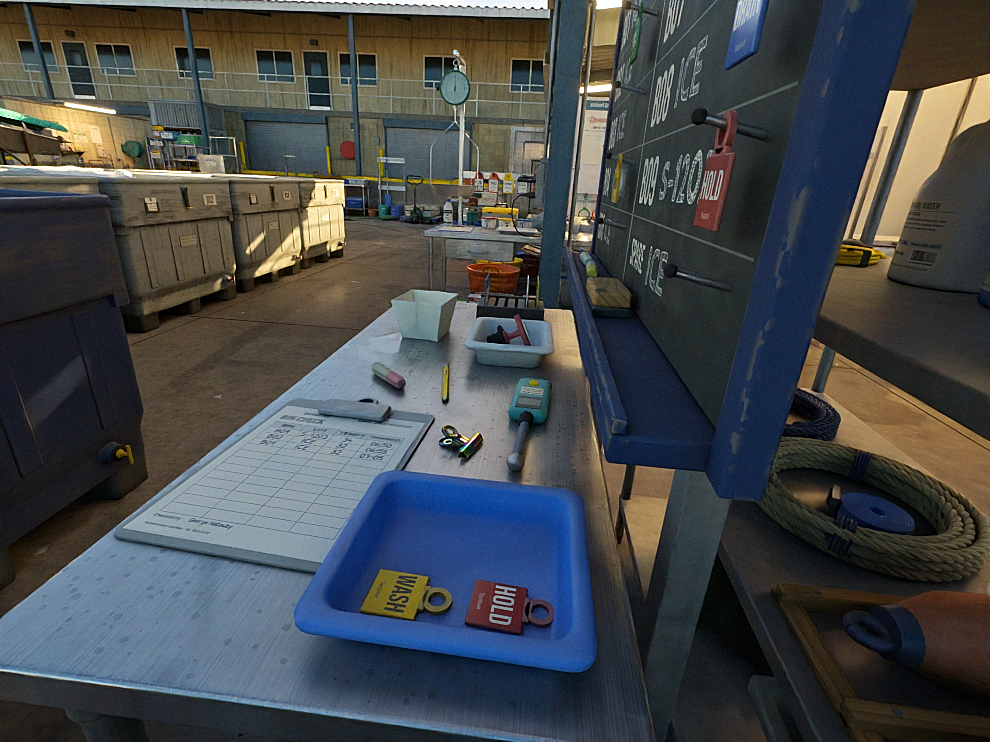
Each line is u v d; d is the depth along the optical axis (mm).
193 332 3728
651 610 537
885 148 4709
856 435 1217
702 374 374
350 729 323
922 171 4748
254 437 631
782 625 669
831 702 567
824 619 682
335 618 342
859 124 228
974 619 561
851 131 230
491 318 1064
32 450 1457
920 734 525
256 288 5182
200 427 2389
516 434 684
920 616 581
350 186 14411
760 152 305
